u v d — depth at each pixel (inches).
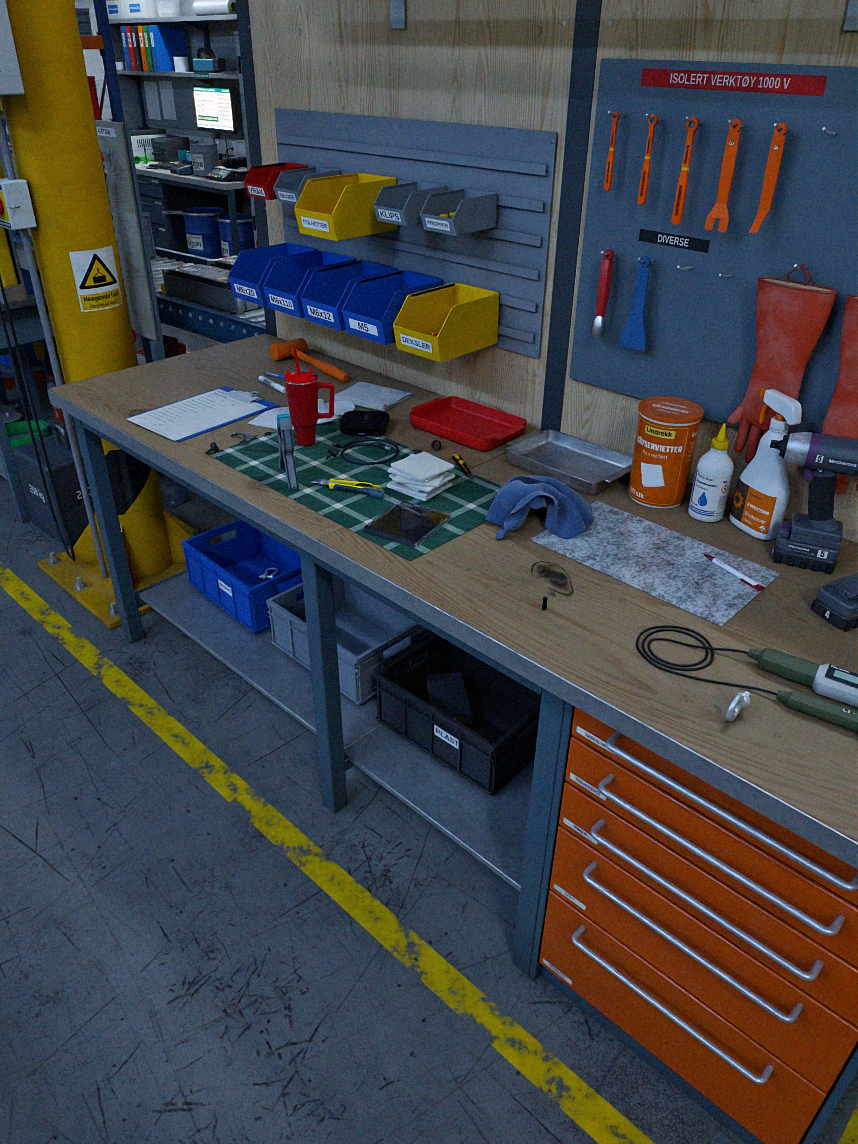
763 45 56.18
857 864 40.82
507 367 83.43
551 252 74.58
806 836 42.37
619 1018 64.20
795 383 61.79
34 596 119.49
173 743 94.88
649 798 52.22
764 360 62.54
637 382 72.97
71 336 102.45
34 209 94.84
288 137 91.69
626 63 62.64
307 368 98.15
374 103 82.05
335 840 83.68
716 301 65.10
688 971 56.13
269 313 107.80
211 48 254.85
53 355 103.83
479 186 76.90
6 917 75.54
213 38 252.42
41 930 74.50
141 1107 62.07
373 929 75.25
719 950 53.14
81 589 119.33
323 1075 64.35
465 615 56.11
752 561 62.53
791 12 54.23
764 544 64.71
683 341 68.40
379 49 79.00
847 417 59.95
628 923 58.72
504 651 53.62
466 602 57.42
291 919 75.99
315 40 84.17
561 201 71.78
